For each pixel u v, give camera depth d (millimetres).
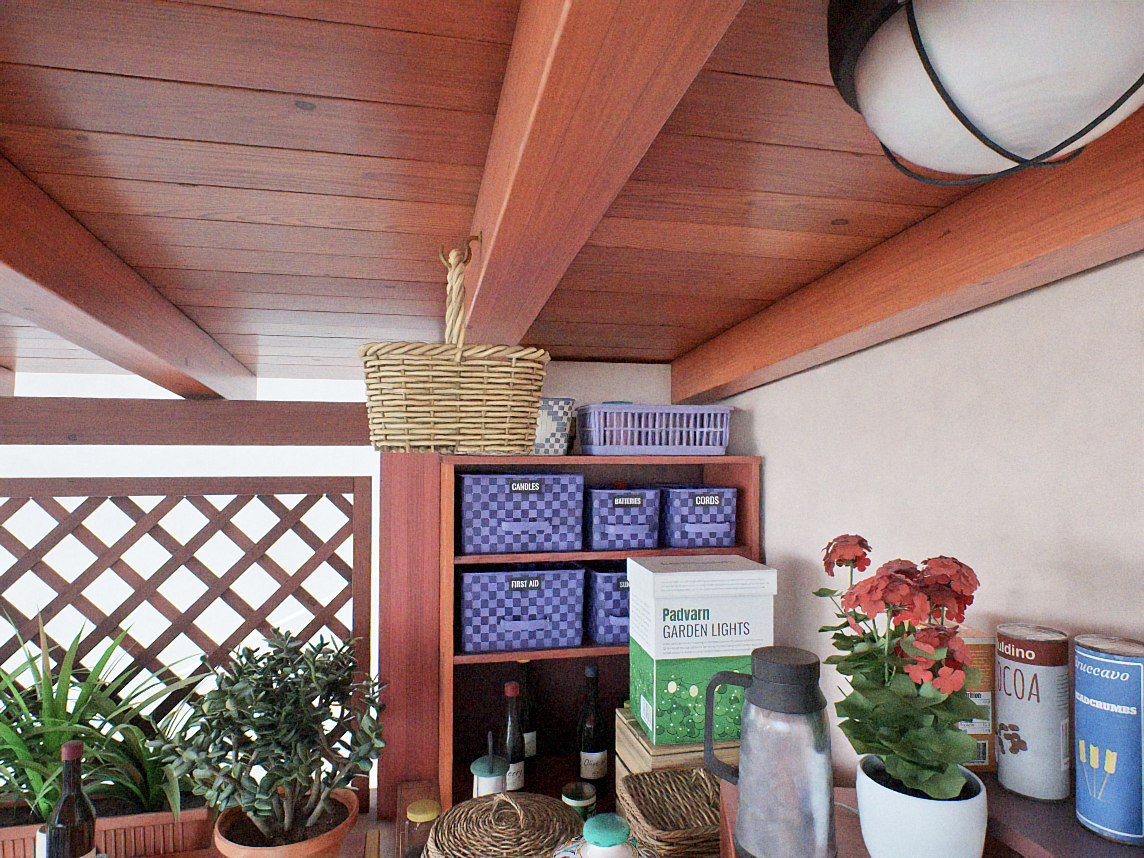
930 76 485
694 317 1525
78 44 609
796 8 578
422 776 1778
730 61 646
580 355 1889
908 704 732
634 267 1198
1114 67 457
